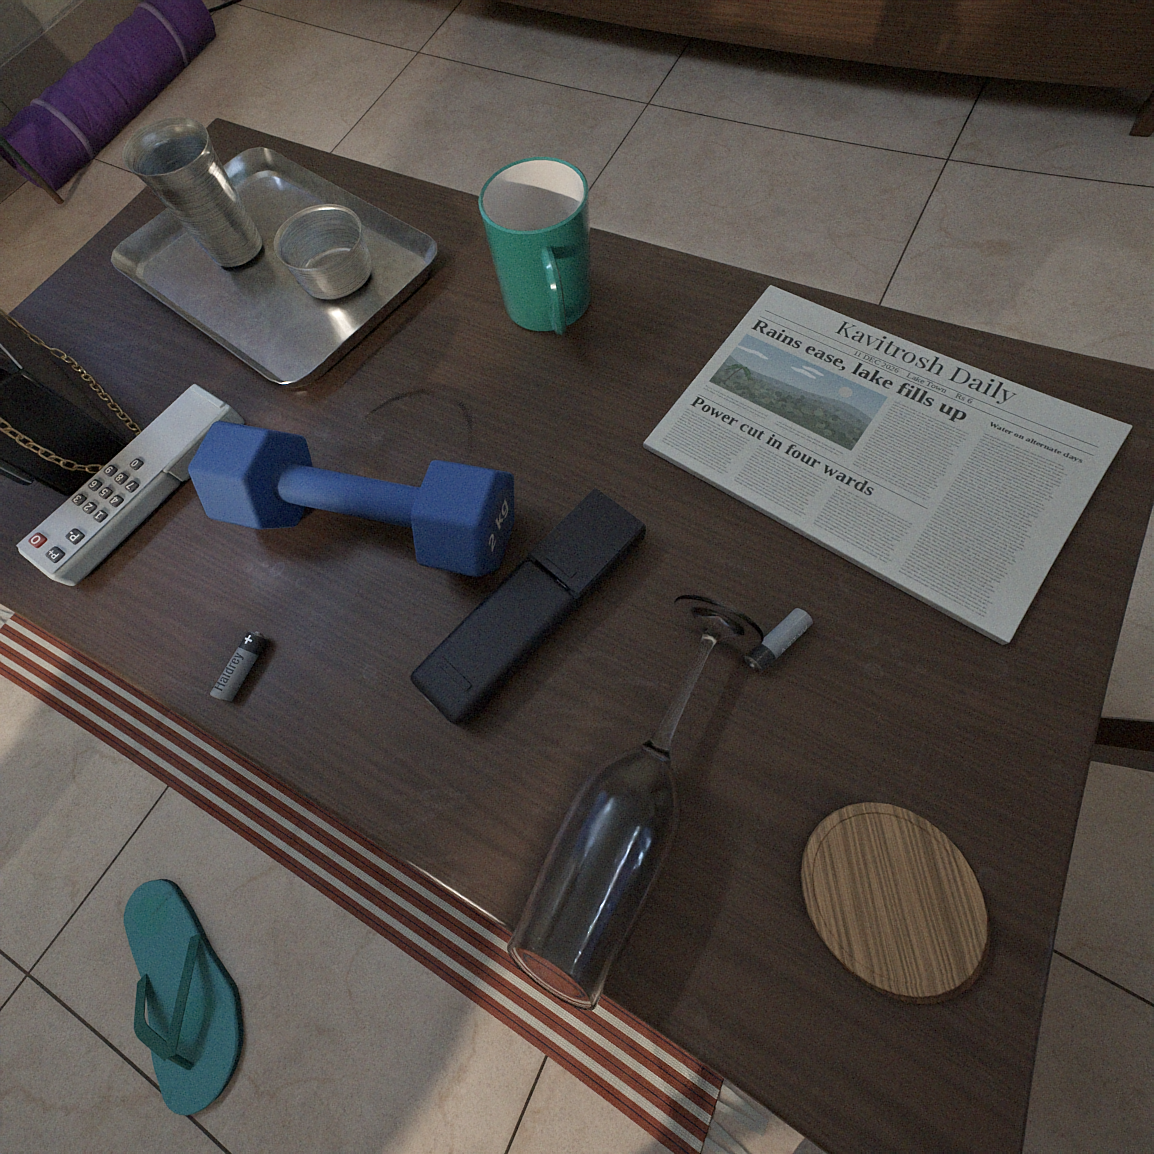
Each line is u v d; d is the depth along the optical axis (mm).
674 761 356
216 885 754
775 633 365
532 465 446
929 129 1128
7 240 1292
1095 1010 622
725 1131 613
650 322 487
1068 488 387
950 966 296
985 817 328
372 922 714
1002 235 1015
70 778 828
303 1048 678
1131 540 377
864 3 1079
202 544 451
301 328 526
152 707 849
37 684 883
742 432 429
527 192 455
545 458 447
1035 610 367
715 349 469
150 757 822
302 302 538
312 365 507
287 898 739
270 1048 682
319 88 1397
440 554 371
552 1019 658
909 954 299
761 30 1173
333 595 422
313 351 513
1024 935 307
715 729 360
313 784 373
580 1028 652
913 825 320
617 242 526
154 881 751
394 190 585
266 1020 693
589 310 499
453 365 492
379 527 440
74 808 811
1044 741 339
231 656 413
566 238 417
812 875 316
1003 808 329
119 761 829
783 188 1116
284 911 733
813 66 1234
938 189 1070
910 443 412
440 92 1345
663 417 450
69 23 1416
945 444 408
